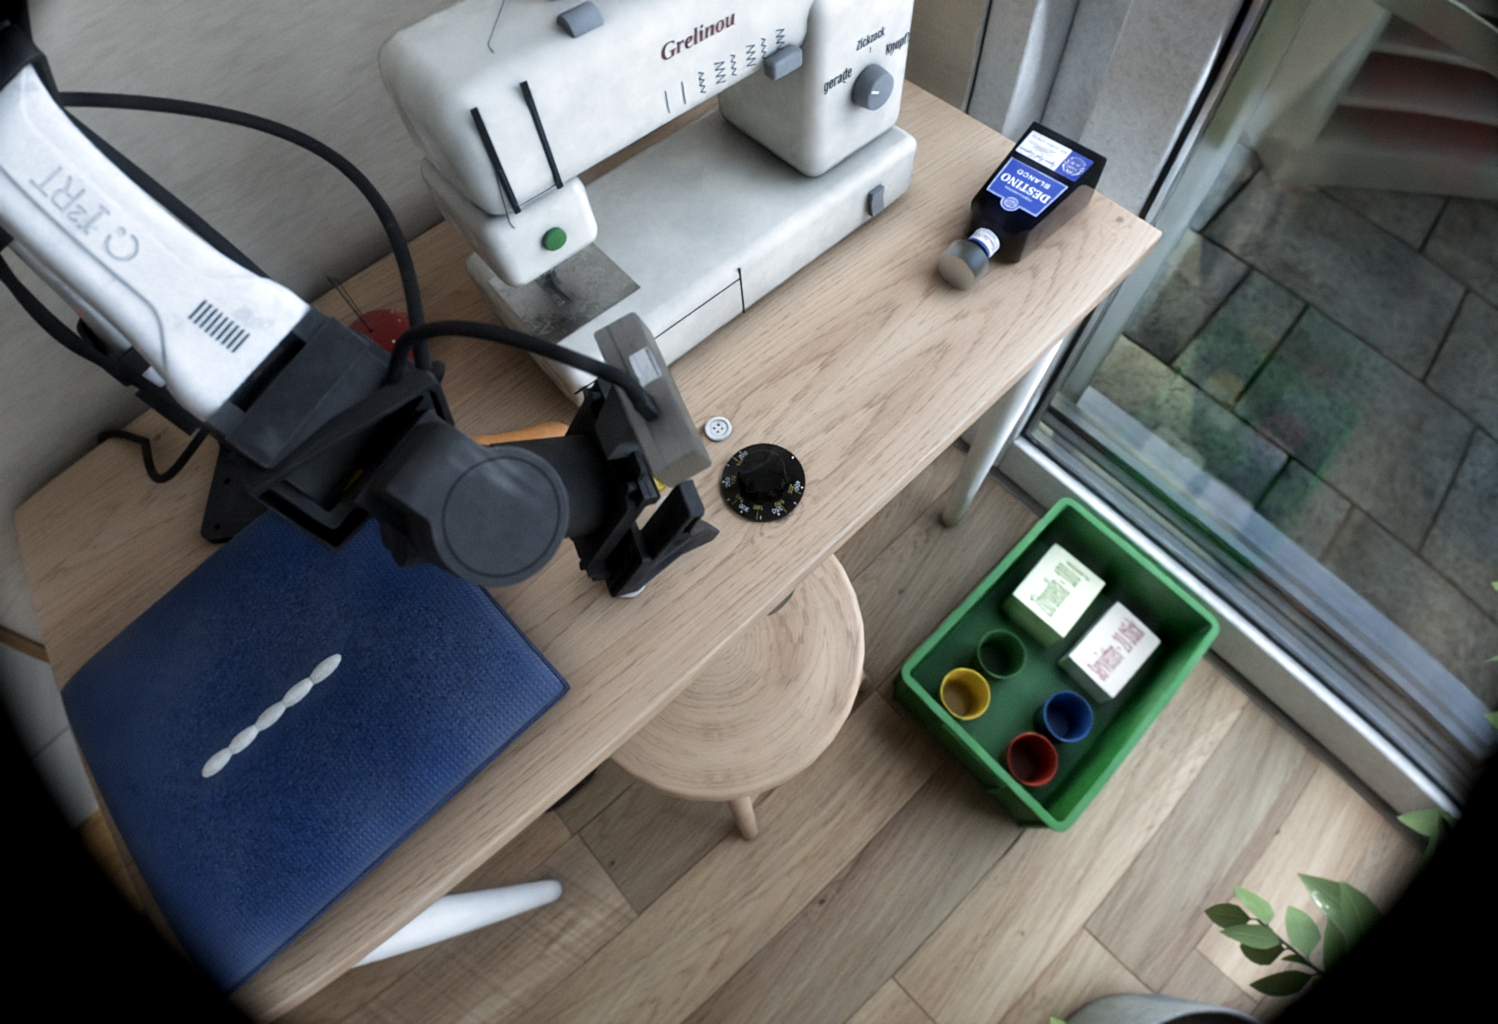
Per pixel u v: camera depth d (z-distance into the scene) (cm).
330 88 57.0
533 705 43.3
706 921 97.3
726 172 62.3
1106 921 94.2
